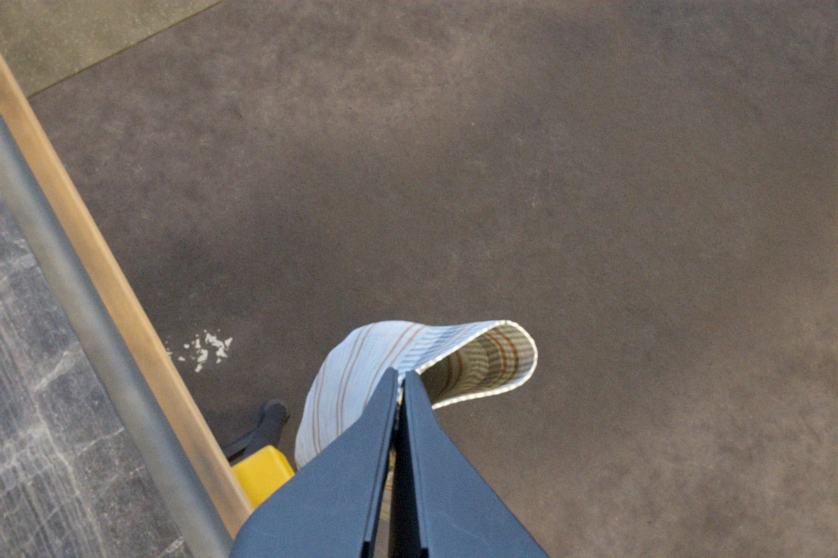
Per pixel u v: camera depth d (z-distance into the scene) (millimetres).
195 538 333
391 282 1145
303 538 141
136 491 334
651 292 1153
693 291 1155
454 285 1147
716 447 1096
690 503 1076
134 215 1161
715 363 1128
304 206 1172
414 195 1182
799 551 1063
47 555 326
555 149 1208
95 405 343
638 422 1102
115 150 1187
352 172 1189
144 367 381
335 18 1257
